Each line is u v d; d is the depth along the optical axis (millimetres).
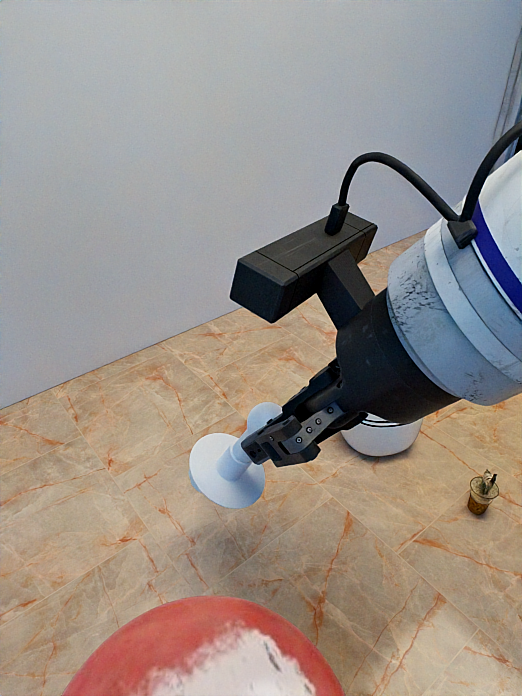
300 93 732
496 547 485
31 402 671
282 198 805
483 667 399
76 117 555
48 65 515
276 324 817
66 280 636
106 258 657
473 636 419
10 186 545
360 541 493
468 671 397
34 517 523
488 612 434
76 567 476
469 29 904
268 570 470
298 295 265
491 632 421
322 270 277
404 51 827
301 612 438
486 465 568
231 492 410
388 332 252
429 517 513
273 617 257
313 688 228
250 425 371
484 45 953
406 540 493
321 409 286
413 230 1093
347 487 546
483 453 582
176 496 541
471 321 210
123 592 455
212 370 720
